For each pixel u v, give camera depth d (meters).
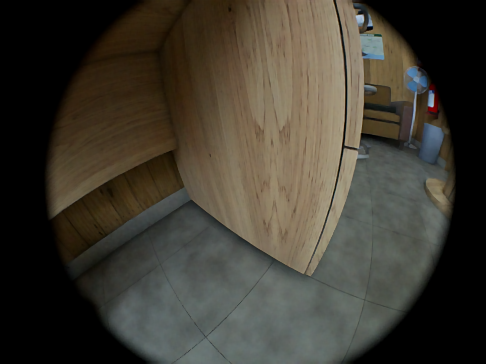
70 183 0.175
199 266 0.370
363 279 0.237
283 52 0.114
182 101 0.306
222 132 0.253
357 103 0.096
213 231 0.504
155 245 0.444
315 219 0.194
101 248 0.338
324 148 0.141
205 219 0.570
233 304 0.263
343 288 0.240
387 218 0.378
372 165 0.777
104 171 0.267
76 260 0.221
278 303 0.253
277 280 0.311
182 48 0.211
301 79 0.120
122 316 0.170
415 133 1.077
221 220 0.484
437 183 0.360
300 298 0.253
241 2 0.095
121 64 0.210
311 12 0.068
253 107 0.181
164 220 0.581
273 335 0.183
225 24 0.129
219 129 0.255
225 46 0.152
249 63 0.148
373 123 1.111
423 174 0.525
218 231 0.502
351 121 0.108
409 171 0.606
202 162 0.372
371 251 0.298
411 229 0.283
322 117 0.127
